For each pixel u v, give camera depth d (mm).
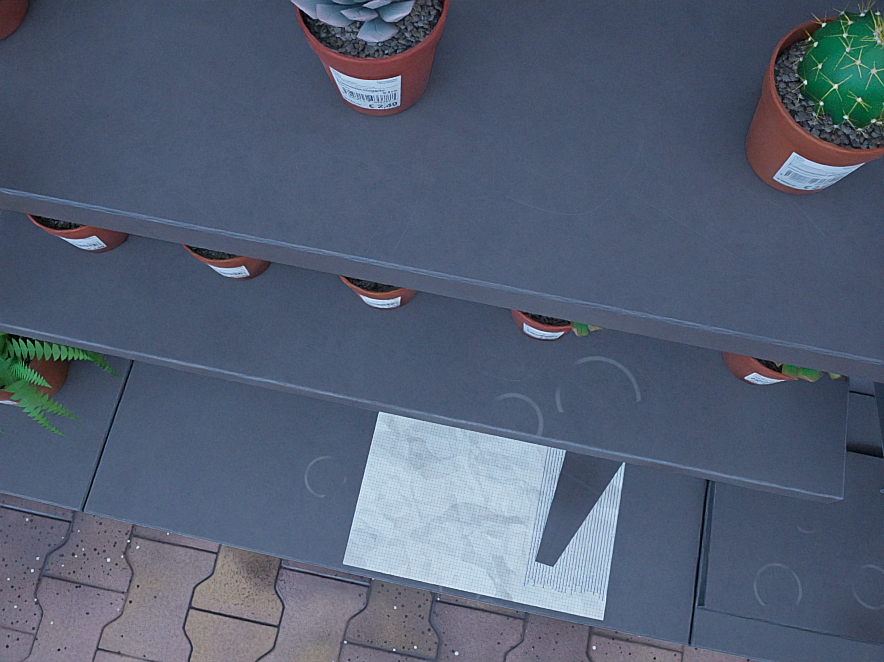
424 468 1340
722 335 494
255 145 524
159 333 897
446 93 535
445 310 907
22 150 523
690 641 1260
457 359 889
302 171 518
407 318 904
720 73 540
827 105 433
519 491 1329
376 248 502
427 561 1292
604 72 540
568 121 529
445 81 538
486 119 529
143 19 553
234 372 883
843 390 879
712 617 1266
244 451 1348
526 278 496
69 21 553
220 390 1382
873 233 505
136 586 1435
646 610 1269
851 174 517
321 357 889
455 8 555
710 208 510
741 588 1246
